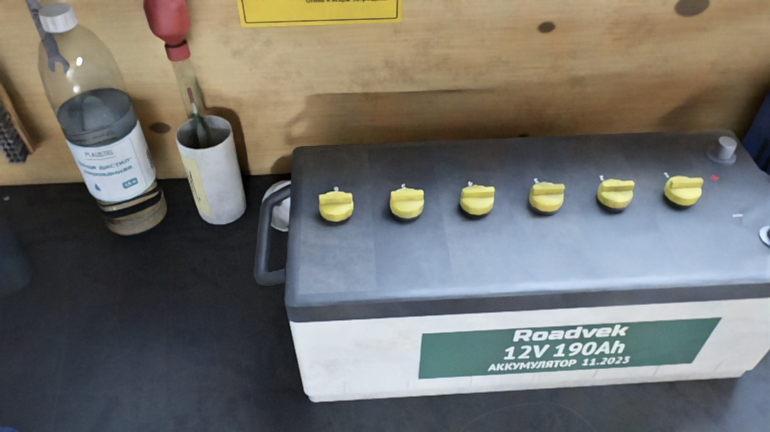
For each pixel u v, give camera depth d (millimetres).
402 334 617
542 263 603
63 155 923
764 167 866
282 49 822
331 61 840
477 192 635
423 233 629
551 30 828
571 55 857
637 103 923
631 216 646
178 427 694
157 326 784
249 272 843
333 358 641
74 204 930
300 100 881
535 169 695
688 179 647
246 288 825
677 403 715
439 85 878
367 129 925
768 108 854
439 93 888
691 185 648
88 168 791
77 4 761
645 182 681
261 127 910
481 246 618
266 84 859
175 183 962
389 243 620
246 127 908
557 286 584
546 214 647
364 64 846
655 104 927
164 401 715
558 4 802
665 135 736
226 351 760
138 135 801
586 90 900
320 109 894
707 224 639
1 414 704
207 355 756
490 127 937
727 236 627
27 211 920
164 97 863
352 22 801
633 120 945
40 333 777
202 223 904
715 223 640
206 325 785
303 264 601
